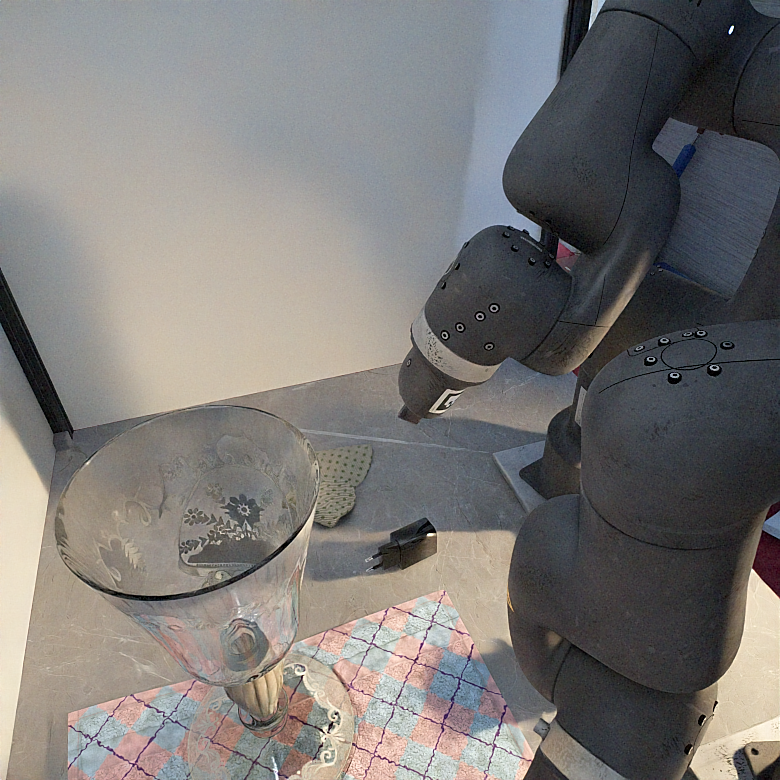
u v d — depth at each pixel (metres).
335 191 0.782
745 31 0.433
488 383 0.926
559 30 0.745
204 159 0.714
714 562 0.259
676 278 0.553
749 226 2.110
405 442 0.833
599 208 0.422
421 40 0.707
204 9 0.630
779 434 0.223
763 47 0.423
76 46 0.617
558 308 0.441
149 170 0.704
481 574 0.668
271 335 0.876
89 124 0.660
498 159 0.820
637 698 0.366
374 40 0.693
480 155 0.809
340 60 0.695
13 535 0.646
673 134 2.329
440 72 0.734
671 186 0.425
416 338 0.491
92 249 0.737
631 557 0.271
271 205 0.768
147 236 0.747
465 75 0.744
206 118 0.690
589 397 0.265
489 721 0.545
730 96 0.444
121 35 0.622
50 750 0.540
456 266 0.449
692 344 0.246
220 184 0.736
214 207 0.750
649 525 0.253
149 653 0.609
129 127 0.673
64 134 0.659
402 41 0.702
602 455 0.254
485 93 0.764
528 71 0.763
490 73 0.751
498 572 0.669
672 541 0.253
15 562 0.637
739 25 0.428
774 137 0.435
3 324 0.737
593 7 4.195
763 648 0.591
